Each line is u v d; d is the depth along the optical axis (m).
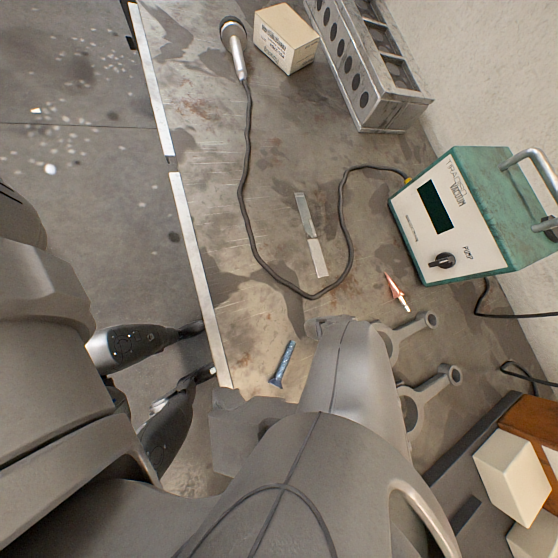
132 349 0.410
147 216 1.082
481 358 0.422
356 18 0.436
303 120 0.433
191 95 0.357
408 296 0.400
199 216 0.305
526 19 0.385
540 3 0.367
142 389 0.889
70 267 0.060
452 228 0.332
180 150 0.323
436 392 0.341
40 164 0.985
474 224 0.303
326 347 0.097
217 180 0.330
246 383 0.267
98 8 1.315
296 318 0.313
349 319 0.151
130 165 1.122
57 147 1.028
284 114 0.419
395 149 0.516
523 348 0.475
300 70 0.474
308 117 0.441
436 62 0.531
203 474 0.882
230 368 0.266
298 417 0.058
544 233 0.322
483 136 0.482
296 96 0.446
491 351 0.437
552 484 0.309
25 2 1.168
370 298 0.369
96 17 1.293
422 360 0.371
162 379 0.922
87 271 0.935
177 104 0.343
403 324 0.378
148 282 1.004
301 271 0.337
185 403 0.531
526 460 0.307
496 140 0.463
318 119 0.450
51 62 1.128
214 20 0.424
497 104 0.448
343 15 0.442
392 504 0.053
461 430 0.358
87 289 0.918
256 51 0.442
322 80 0.492
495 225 0.283
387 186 0.467
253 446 0.085
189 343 0.993
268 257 0.324
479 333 0.439
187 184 0.312
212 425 0.097
